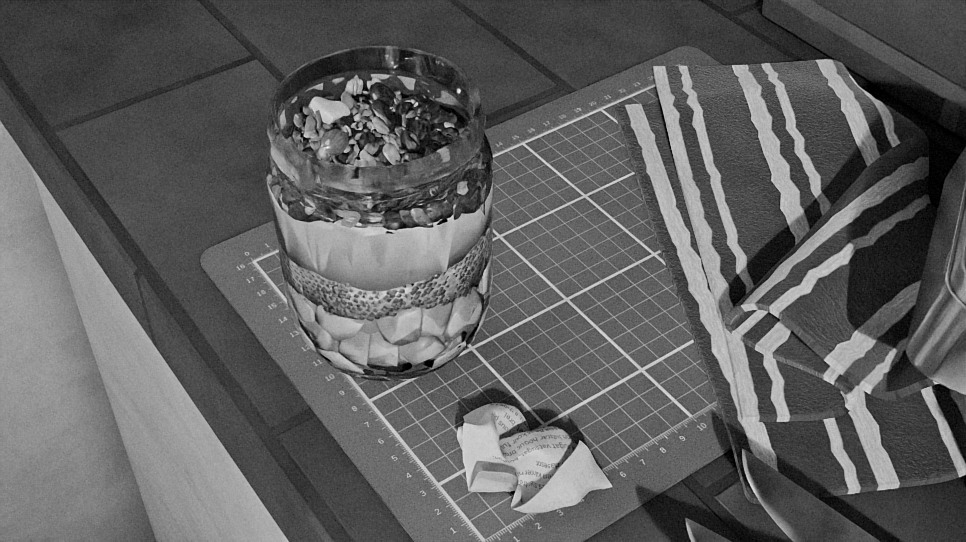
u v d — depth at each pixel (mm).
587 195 573
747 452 421
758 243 538
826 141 575
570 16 692
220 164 594
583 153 596
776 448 461
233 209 570
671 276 529
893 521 441
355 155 439
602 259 541
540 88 640
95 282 828
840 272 485
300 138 439
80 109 628
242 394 487
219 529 813
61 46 671
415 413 476
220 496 754
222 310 521
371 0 705
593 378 489
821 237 497
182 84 644
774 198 554
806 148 574
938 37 588
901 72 616
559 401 480
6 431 1034
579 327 510
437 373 491
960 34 576
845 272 486
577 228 556
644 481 452
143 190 580
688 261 535
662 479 453
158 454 916
